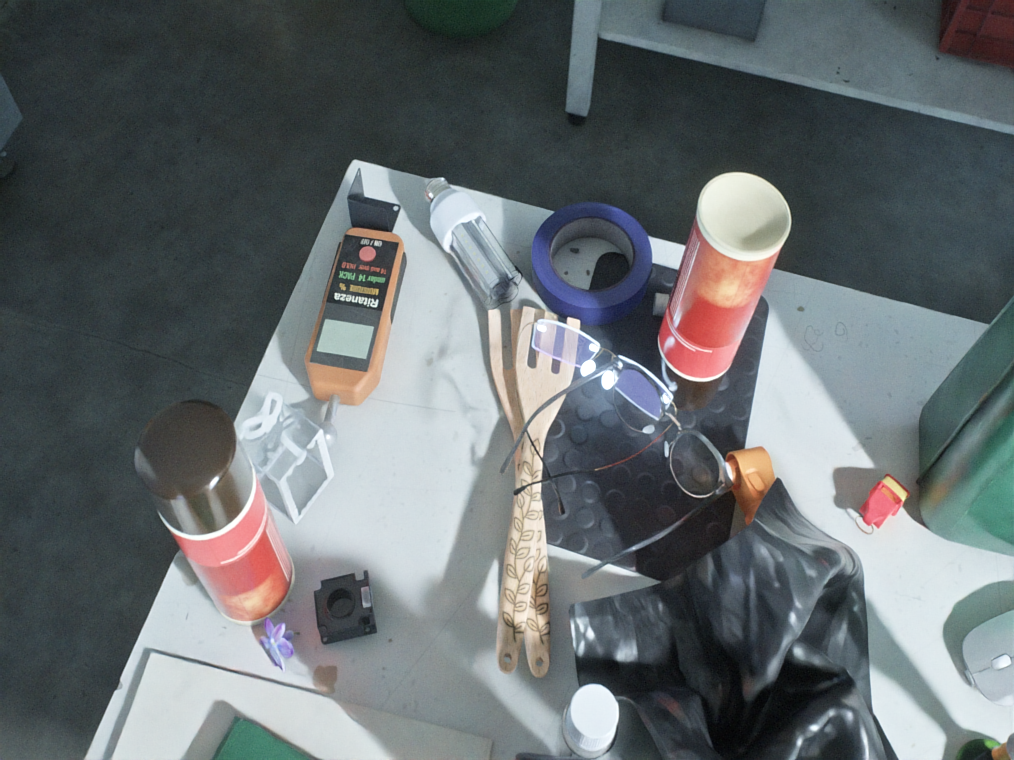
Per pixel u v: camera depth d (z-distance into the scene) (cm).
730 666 69.7
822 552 68.8
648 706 63.9
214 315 190.5
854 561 73.2
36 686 155.5
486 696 71.3
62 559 165.8
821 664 68.2
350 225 92.4
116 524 169.0
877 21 201.7
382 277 85.9
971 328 87.7
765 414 83.1
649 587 74.5
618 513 78.2
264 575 68.8
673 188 208.1
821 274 197.6
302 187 206.6
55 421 178.6
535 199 206.0
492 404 83.2
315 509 78.2
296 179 207.7
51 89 219.4
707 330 72.6
